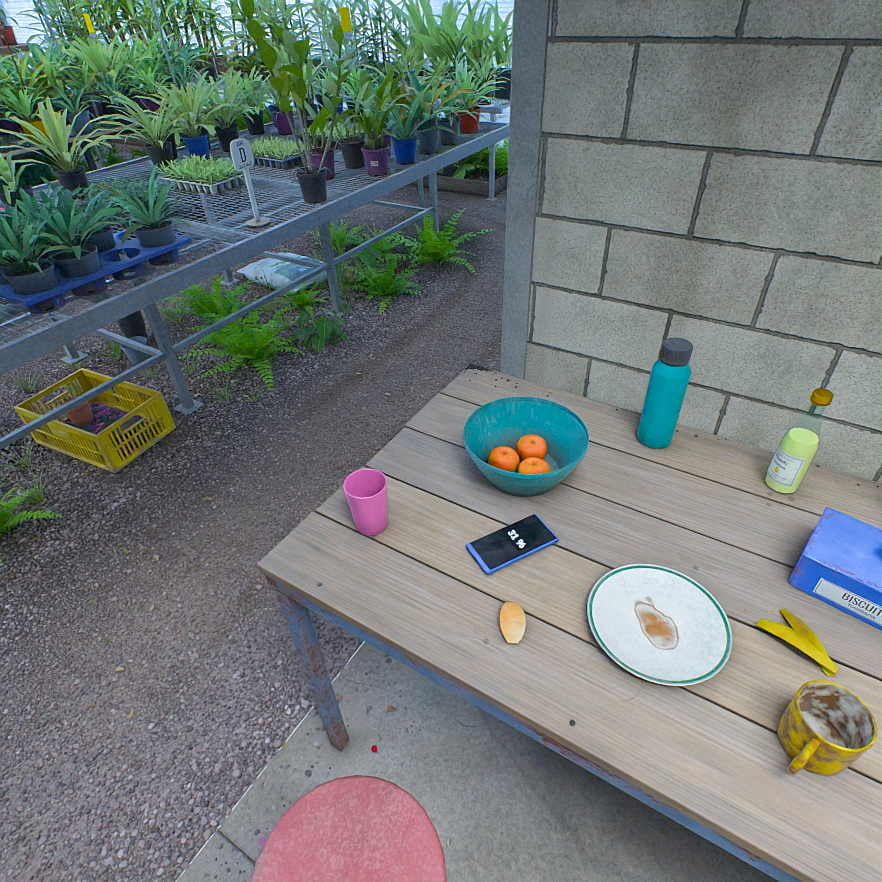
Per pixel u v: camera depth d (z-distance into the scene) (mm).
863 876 631
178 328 3289
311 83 3838
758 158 1245
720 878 1229
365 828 927
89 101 3657
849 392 1413
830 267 1287
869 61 1071
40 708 1579
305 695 1574
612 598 907
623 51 1265
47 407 2719
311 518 1079
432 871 879
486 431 1185
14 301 1721
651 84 1272
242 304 3503
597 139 1394
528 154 1498
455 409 1332
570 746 759
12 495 2163
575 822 1319
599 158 1416
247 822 1343
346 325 3244
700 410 1653
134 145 7119
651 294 1538
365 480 1037
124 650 1707
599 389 1795
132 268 1907
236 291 3426
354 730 1498
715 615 872
